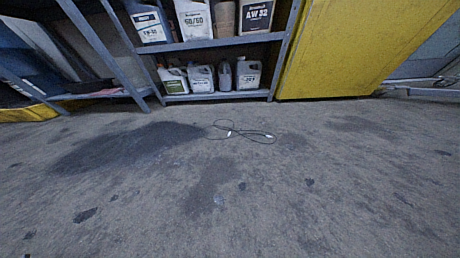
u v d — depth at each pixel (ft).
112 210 0.972
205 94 2.966
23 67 2.823
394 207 0.838
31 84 3.010
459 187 0.916
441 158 1.150
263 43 2.898
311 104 2.546
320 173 1.113
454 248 0.654
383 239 0.705
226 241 0.753
